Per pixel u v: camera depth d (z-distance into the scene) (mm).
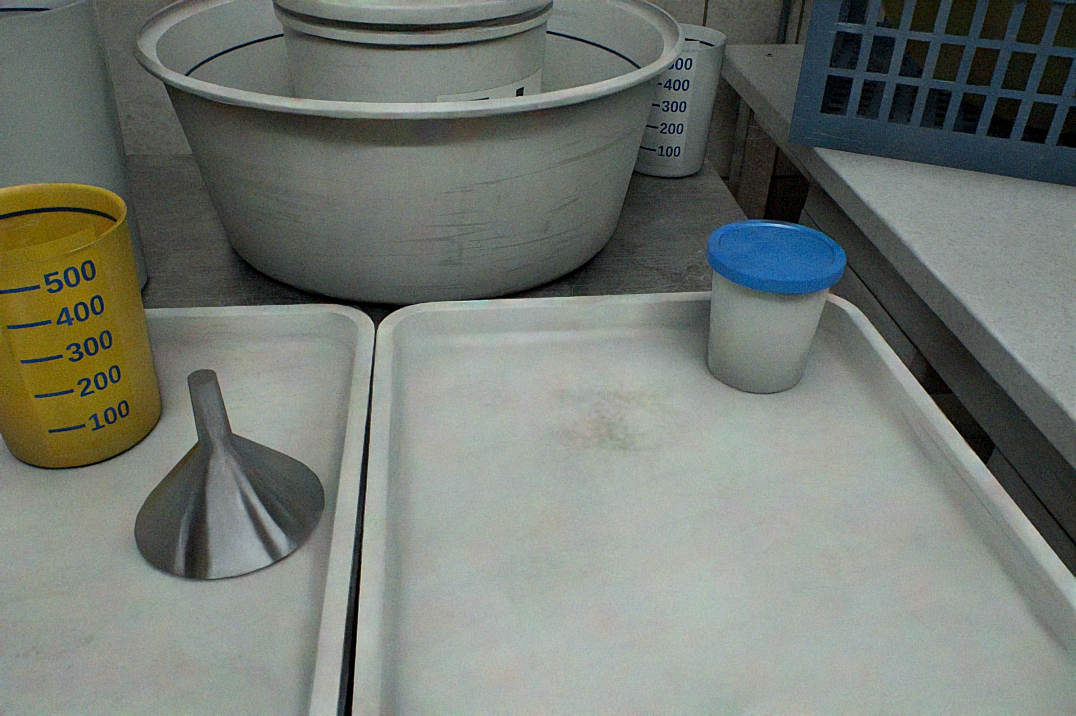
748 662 368
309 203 577
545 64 833
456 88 613
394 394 491
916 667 368
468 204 574
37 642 370
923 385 1444
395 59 595
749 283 478
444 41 588
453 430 491
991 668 368
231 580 399
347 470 430
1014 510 416
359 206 570
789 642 377
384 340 526
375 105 511
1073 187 716
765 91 907
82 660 363
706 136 838
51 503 437
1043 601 384
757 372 514
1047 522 513
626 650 372
